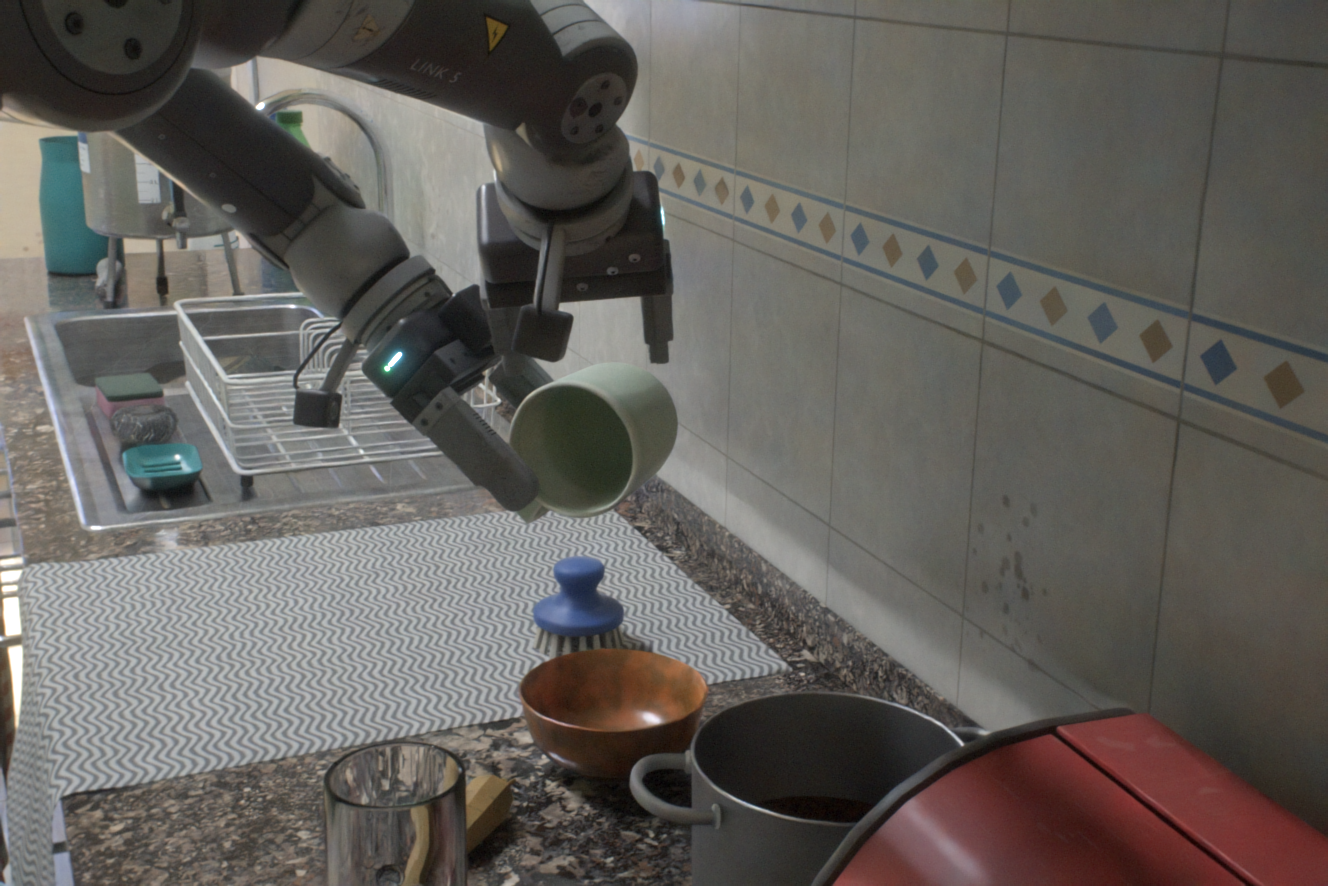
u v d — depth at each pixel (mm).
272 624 1460
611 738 1155
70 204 2797
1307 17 850
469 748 1250
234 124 989
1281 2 865
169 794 1182
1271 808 849
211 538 1662
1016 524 1124
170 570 1577
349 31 649
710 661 1401
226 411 1821
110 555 1615
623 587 1553
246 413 2004
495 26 707
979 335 1142
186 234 2489
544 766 1225
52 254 2831
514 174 809
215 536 1667
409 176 2527
